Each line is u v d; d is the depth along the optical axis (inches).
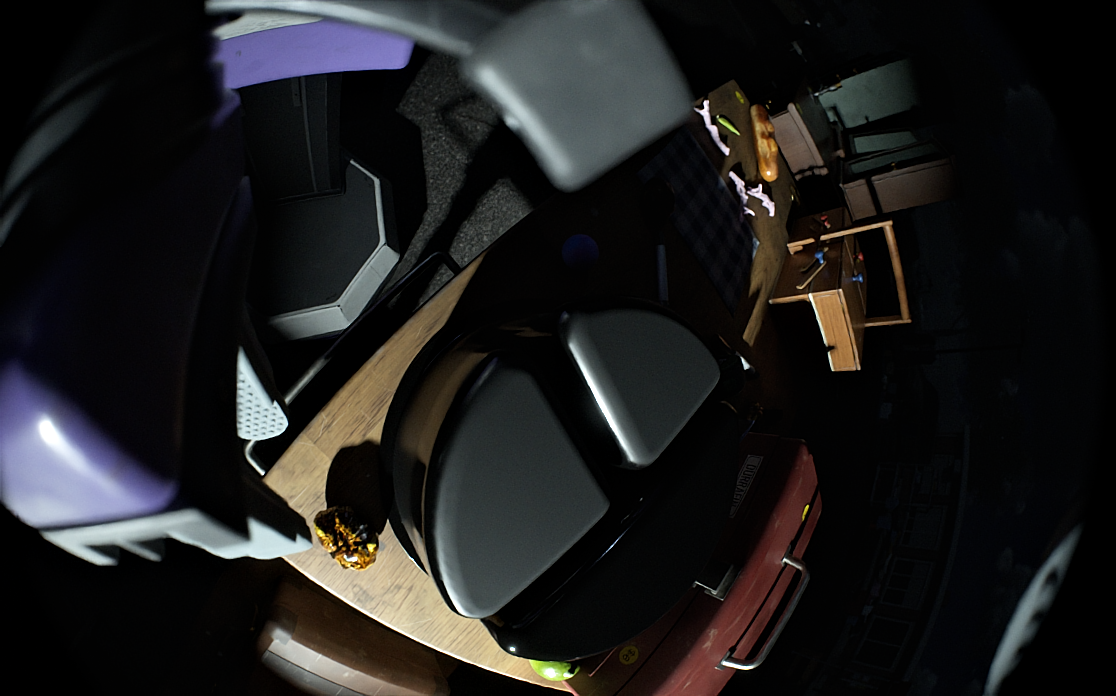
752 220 21.99
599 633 7.60
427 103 39.73
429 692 14.51
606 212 14.80
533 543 6.85
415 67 38.66
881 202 26.31
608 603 7.77
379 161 36.76
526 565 6.73
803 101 29.51
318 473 8.88
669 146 17.61
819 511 14.10
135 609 13.08
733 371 14.72
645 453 8.51
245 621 13.39
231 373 2.01
